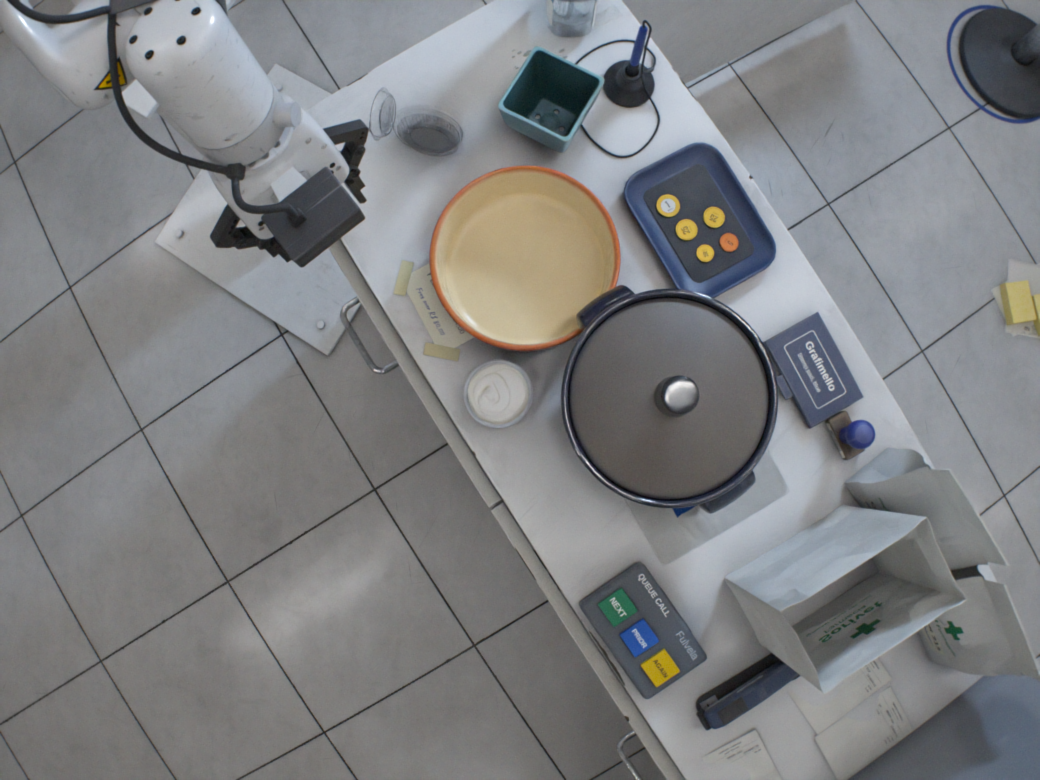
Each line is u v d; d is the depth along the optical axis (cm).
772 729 93.3
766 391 85.0
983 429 187.2
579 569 95.0
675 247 97.0
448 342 96.9
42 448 188.6
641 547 95.1
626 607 91.4
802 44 194.5
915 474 81.1
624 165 98.3
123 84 56.1
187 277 191.3
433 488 187.3
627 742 182.7
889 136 192.6
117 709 183.8
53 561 186.6
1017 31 190.6
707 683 93.8
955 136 192.6
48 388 189.7
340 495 187.4
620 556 95.0
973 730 84.3
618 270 89.4
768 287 97.1
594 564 95.0
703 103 193.4
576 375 84.9
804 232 190.9
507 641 184.7
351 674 184.4
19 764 182.7
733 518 95.2
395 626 185.1
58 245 192.3
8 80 196.1
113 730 183.4
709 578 94.8
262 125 59.6
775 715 93.5
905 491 83.4
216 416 188.9
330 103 99.2
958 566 82.2
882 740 93.0
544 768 182.4
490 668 184.3
